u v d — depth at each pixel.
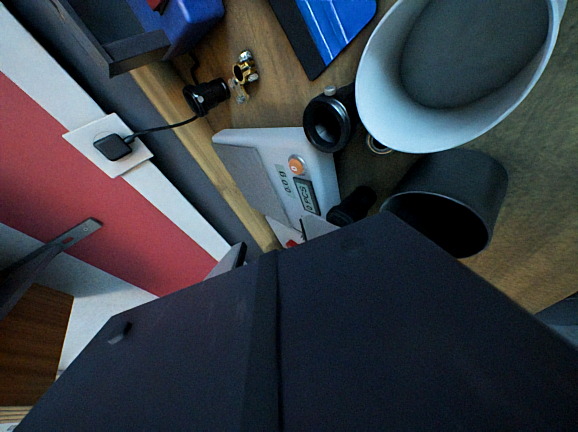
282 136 0.211
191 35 0.213
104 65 0.209
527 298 0.180
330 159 0.209
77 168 0.331
